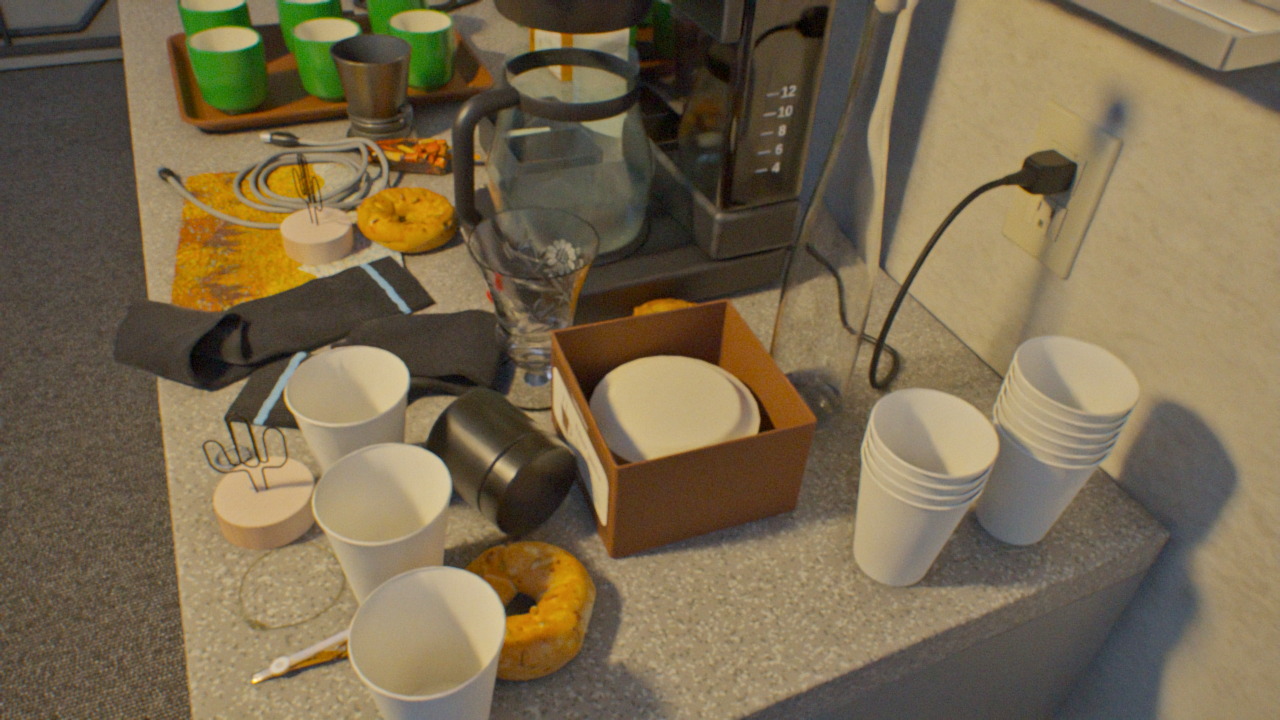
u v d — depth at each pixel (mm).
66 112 2909
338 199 902
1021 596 604
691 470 576
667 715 522
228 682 519
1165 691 711
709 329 698
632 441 605
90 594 1595
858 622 579
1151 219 631
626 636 560
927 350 796
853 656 560
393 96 968
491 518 583
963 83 760
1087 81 653
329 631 548
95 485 1778
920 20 789
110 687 1469
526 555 568
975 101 753
